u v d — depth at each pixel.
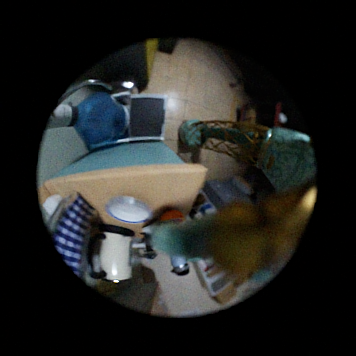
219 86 0.446
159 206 0.160
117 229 0.164
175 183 0.131
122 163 0.123
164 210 0.178
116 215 0.110
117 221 0.159
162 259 0.644
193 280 0.345
